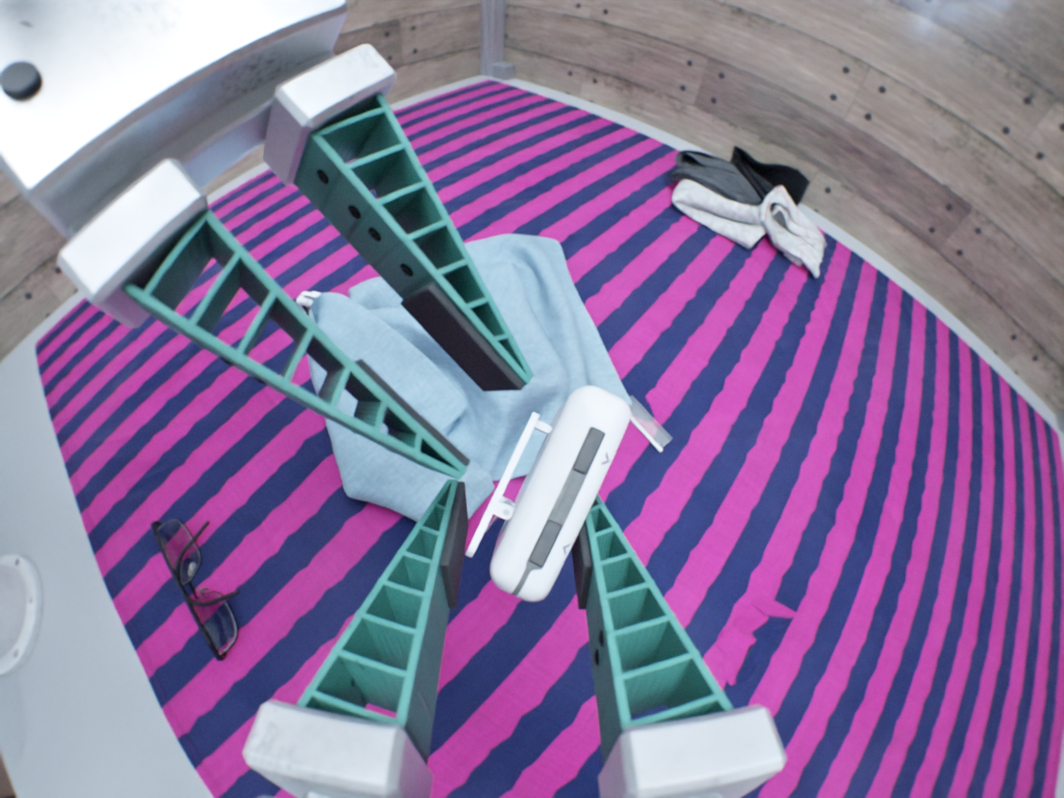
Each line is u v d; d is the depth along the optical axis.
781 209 0.507
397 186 0.086
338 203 0.079
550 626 0.280
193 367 0.370
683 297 0.461
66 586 0.234
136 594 0.248
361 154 0.088
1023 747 0.189
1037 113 0.261
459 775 0.218
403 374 0.348
